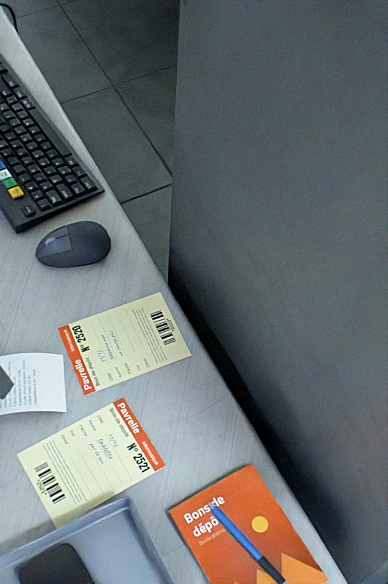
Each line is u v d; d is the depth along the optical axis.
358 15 0.501
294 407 0.897
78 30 2.634
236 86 0.706
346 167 0.589
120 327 1.022
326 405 0.808
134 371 0.990
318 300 0.727
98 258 1.069
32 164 1.139
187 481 0.920
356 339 0.687
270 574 0.850
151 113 2.448
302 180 0.662
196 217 0.947
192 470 0.928
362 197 0.586
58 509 0.893
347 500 0.860
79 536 0.877
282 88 0.630
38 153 1.148
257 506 0.897
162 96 2.489
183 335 1.022
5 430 0.941
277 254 0.771
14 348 0.999
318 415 0.839
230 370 1.068
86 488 0.908
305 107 0.609
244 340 0.965
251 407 1.048
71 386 0.976
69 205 1.110
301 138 0.635
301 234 0.705
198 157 0.862
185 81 0.810
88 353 1.000
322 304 0.722
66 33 2.623
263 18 0.613
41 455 0.926
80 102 2.457
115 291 1.052
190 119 0.839
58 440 0.937
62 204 1.107
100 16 2.677
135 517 0.888
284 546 0.874
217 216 0.881
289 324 0.814
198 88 0.786
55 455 0.927
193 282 1.064
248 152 0.738
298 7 0.561
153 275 1.068
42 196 1.103
